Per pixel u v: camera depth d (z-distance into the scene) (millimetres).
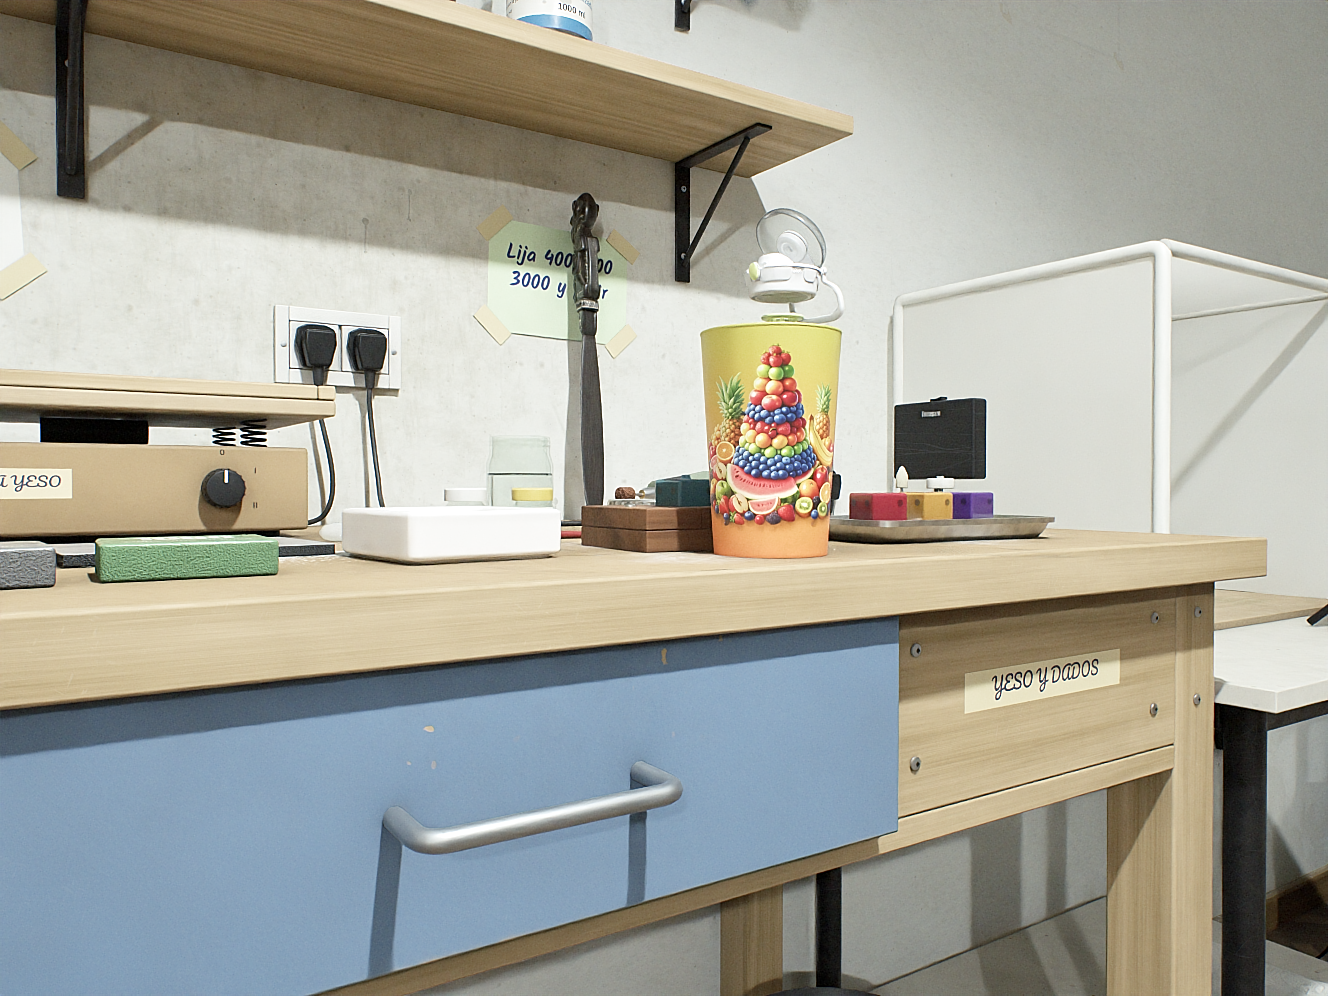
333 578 413
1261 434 1336
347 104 946
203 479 637
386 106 967
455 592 376
